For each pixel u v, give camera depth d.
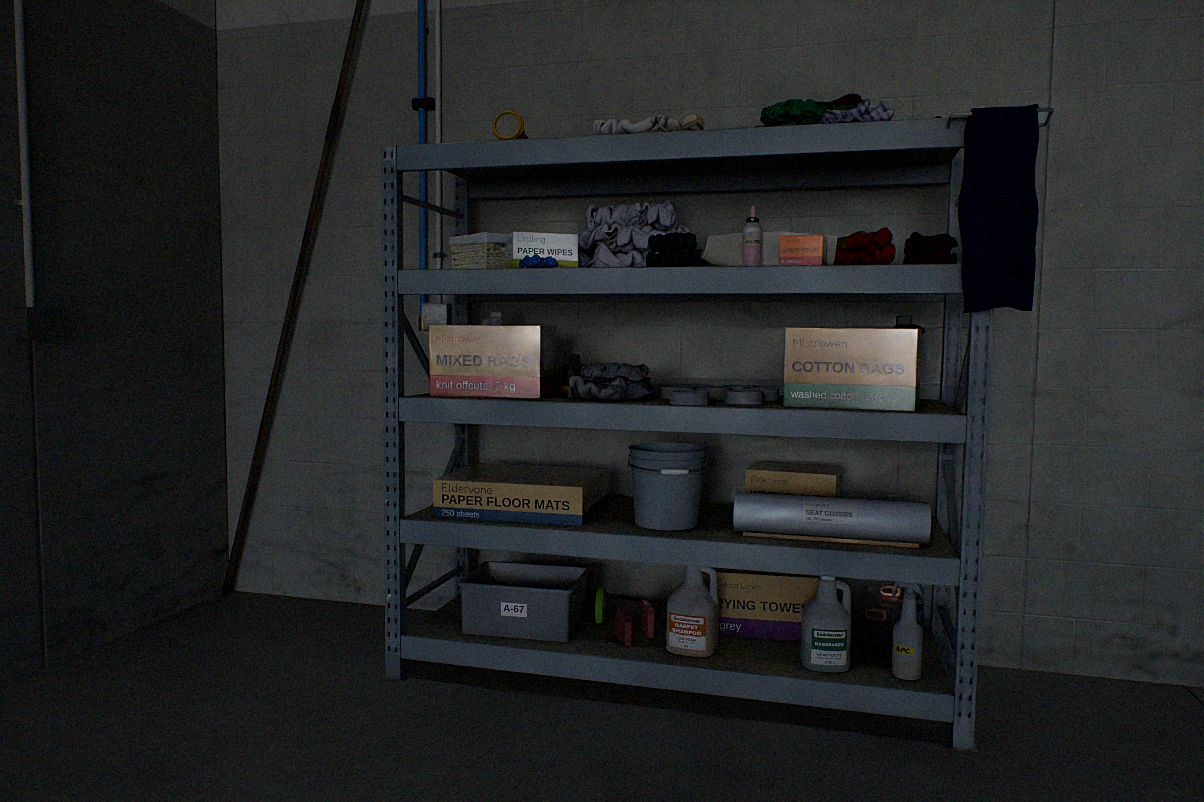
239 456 3.906
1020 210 2.309
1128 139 2.910
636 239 3.011
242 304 3.843
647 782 2.305
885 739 2.566
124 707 2.729
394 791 2.247
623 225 3.058
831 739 2.562
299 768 2.360
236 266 3.837
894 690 2.539
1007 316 3.046
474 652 2.880
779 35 3.174
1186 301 2.901
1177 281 2.903
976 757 2.461
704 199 3.287
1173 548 2.966
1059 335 3.008
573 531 2.763
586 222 3.412
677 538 2.683
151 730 2.575
